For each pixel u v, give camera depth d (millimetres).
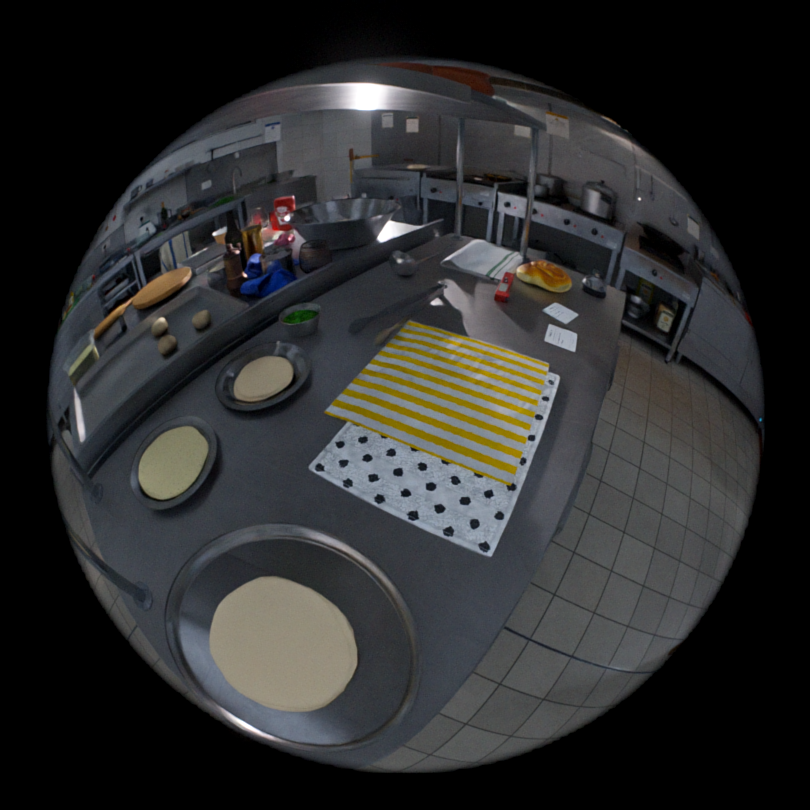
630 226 2057
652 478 1365
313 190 2912
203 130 223
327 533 359
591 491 1346
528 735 619
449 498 408
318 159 3347
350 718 223
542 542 366
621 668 751
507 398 523
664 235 1758
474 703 781
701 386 1867
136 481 396
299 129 2791
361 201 1111
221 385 540
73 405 532
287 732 193
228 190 2649
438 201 2691
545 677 818
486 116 577
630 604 958
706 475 1331
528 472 436
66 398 1515
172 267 2114
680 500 1255
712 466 1366
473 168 2534
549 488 417
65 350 1351
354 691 248
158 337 687
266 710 213
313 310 671
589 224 1799
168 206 2143
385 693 248
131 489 397
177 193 2134
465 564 353
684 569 993
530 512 395
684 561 1023
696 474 1347
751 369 1322
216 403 525
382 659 276
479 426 484
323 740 193
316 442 471
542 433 481
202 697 187
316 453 458
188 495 388
